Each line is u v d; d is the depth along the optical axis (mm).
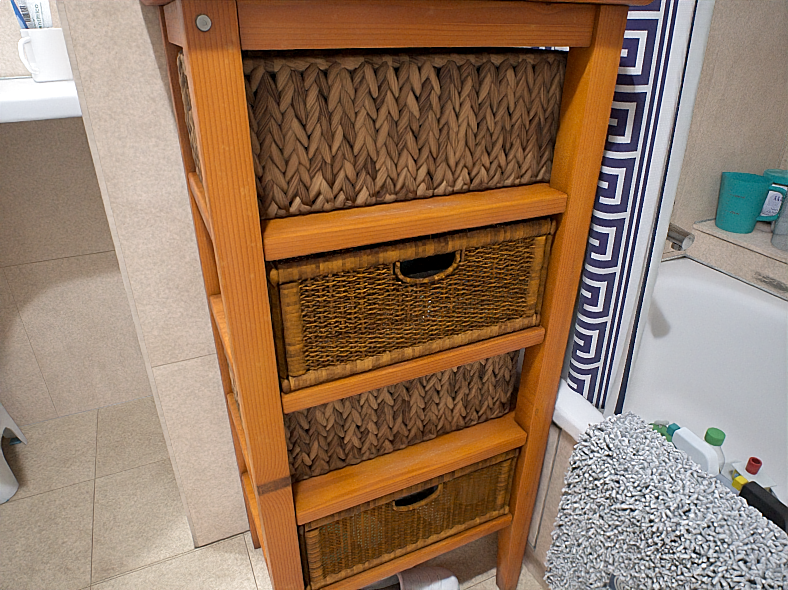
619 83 633
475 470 781
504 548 927
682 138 610
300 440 660
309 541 694
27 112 823
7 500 1159
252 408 549
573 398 819
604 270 736
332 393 588
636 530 642
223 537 1085
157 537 1088
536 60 565
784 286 1116
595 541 719
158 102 694
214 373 908
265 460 587
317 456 685
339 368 585
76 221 1227
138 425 1393
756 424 1133
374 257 541
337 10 420
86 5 615
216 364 902
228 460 1003
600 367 819
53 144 1140
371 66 493
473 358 660
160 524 1117
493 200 582
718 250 1243
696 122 1141
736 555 547
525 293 664
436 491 765
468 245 586
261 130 476
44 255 1229
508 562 928
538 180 640
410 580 920
